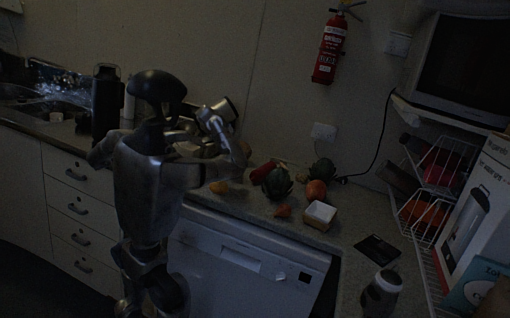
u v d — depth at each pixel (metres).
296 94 1.393
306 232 0.939
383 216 1.155
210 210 1.040
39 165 1.315
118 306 1.088
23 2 1.775
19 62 1.942
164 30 1.519
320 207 1.046
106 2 1.583
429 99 0.825
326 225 0.937
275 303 1.034
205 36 1.456
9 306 1.390
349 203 1.202
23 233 1.555
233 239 1.003
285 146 1.490
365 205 1.216
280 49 1.355
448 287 0.736
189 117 1.614
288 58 1.356
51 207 1.380
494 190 0.672
